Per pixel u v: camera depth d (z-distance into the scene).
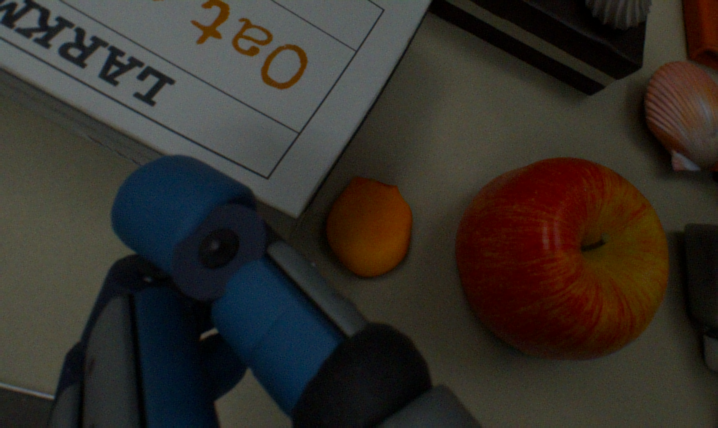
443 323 0.184
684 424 0.206
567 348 0.145
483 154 0.221
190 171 0.074
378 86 0.147
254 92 0.132
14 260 0.144
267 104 0.132
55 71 0.115
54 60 0.116
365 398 0.053
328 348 0.058
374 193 0.185
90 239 0.153
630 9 0.213
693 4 0.312
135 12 0.128
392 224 0.182
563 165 0.164
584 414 0.192
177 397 0.056
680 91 0.254
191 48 0.130
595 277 0.149
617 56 0.224
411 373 0.057
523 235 0.148
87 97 0.115
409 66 0.224
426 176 0.206
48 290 0.144
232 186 0.074
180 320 0.069
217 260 0.064
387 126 0.208
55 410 0.072
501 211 0.159
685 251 0.244
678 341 0.222
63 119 0.141
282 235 0.155
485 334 0.189
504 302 0.151
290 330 0.059
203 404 0.057
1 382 0.133
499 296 0.152
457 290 0.191
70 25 0.120
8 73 0.114
